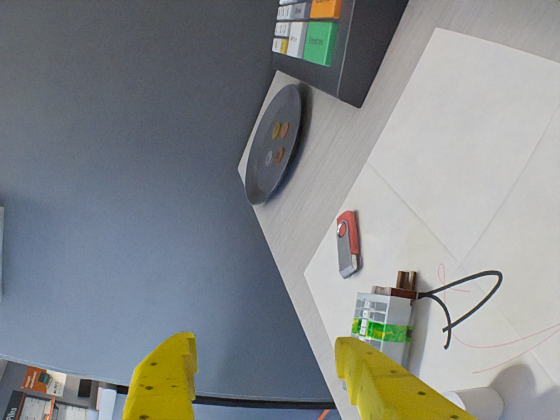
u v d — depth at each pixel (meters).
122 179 0.673
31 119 0.575
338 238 0.307
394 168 0.279
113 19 0.543
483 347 0.170
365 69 0.329
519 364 0.148
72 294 0.752
